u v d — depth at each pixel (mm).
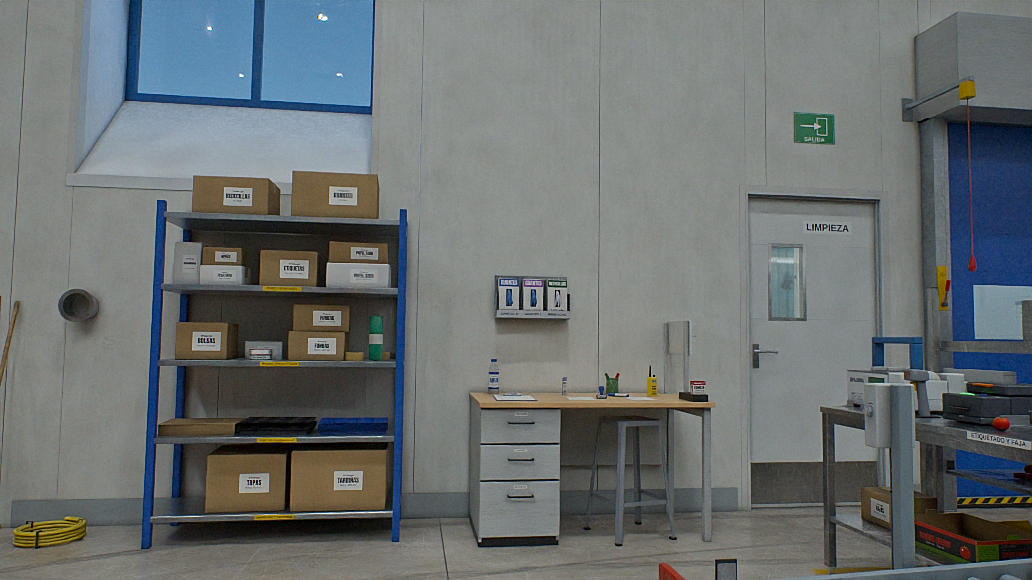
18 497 4052
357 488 3881
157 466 4167
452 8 4589
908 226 4959
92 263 4185
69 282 4160
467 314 4482
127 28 4921
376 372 4380
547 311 4444
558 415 3846
